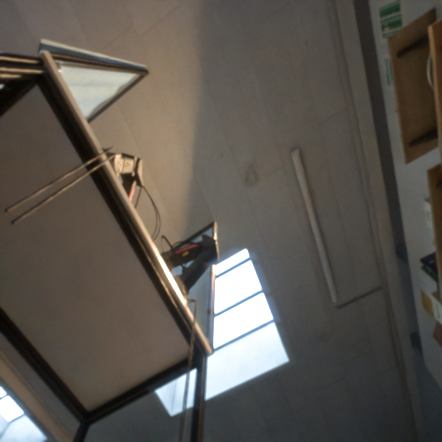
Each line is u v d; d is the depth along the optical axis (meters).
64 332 0.905
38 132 0.687
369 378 3.317
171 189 2.483
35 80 0.619
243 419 3.545
